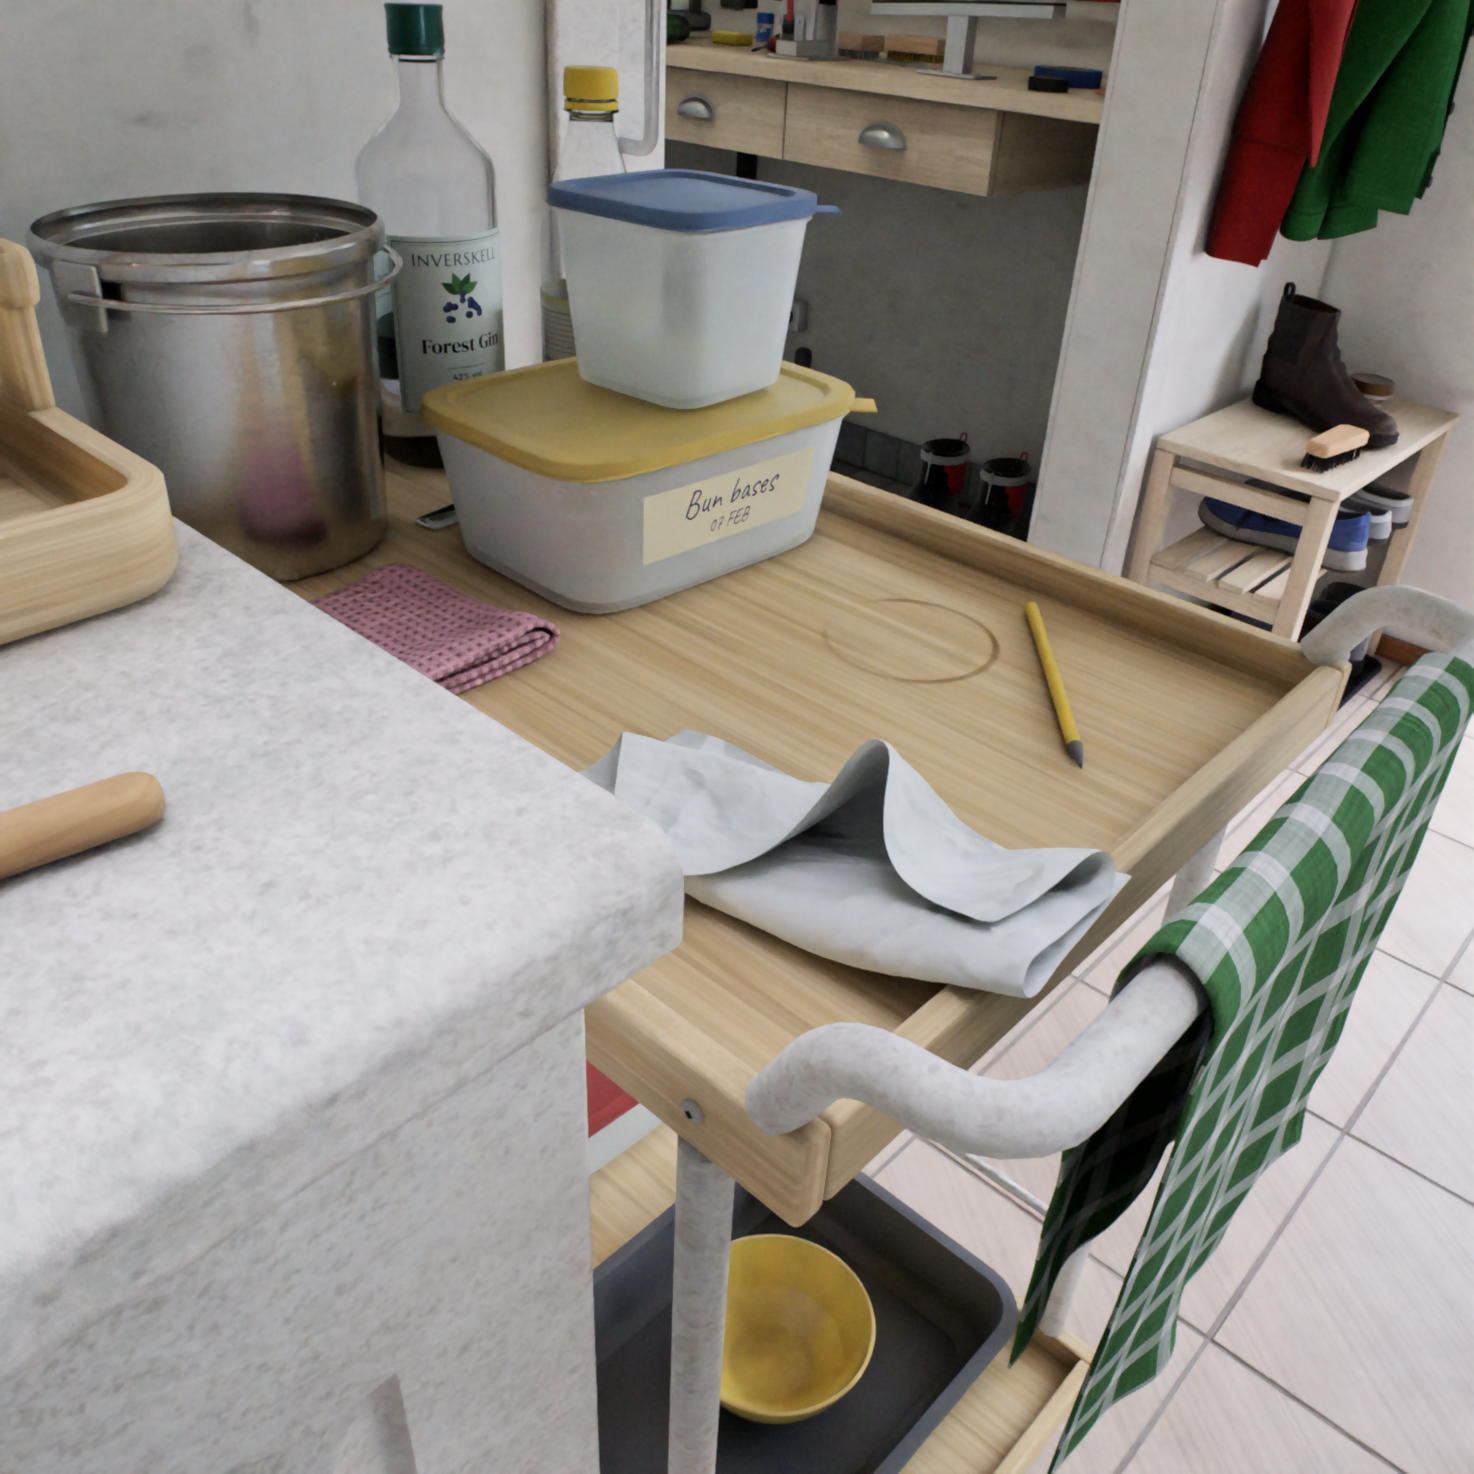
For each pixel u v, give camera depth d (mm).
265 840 248
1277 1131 510
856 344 2895
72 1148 183
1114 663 621
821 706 571
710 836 458
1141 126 1628
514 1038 239
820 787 488
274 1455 292
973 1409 886
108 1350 233
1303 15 1548
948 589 684
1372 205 1780
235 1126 196
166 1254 194
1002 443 2724
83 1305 185
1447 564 2181
